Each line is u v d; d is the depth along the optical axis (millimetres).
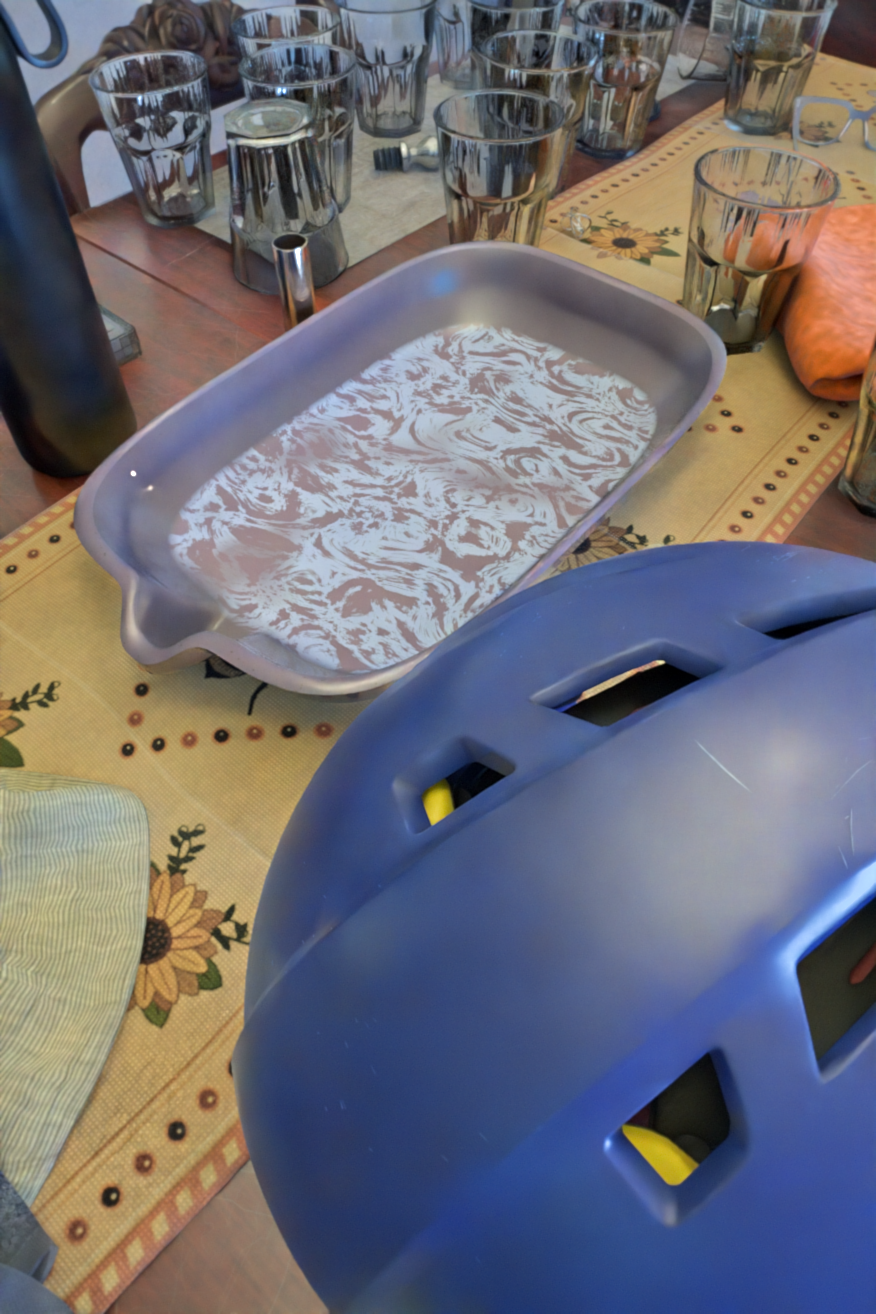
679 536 485
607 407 540
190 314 628
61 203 423
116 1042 328
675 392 527
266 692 425
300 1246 170
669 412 521
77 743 408
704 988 131
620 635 177
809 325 540
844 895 136
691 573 193
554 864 145
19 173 388
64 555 481
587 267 558
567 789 151
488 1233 139
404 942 151
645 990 133
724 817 142
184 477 488
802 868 136
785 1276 127
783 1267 127
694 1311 130
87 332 463
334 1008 156
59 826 360
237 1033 329
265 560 465
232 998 337
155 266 670
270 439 523
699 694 156
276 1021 169
